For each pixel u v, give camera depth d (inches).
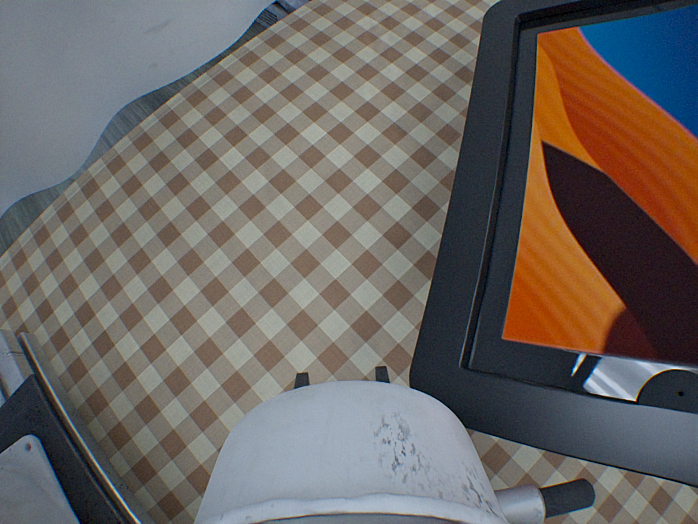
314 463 2.85
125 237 11.12
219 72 12.75
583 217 6.69
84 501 7.32
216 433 9.41
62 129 10.62
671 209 5.66
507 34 9.20
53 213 11.55
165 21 10.51
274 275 10.53
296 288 10.39
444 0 13.33
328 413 3.43
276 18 47.28
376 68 12.40
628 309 5.64
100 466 8.69
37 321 10.50
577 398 5.41
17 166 10.23
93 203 11.54
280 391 9.65
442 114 11.74
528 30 9.19
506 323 6.92
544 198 7.34
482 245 7.51
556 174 7.35
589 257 6.37
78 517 7.20
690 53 6.18
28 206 46.37
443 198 10.92
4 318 10.59
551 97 8.05
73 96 10.56
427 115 11.76
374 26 13.01
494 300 7.24
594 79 7.48
